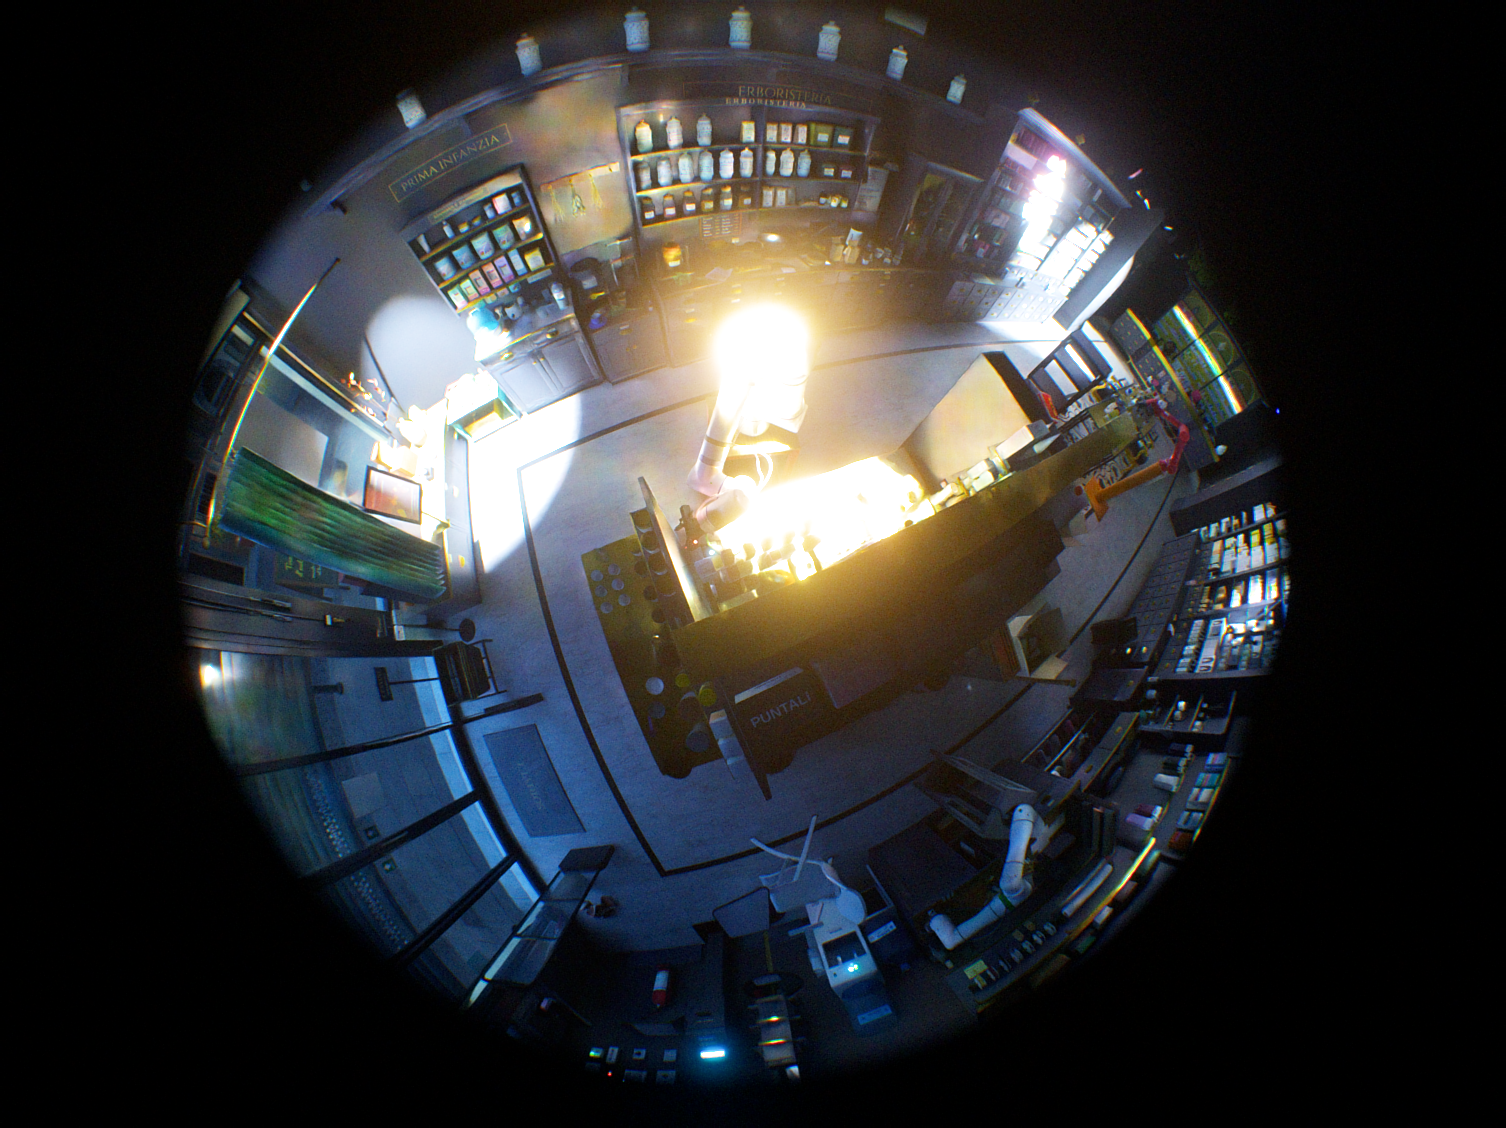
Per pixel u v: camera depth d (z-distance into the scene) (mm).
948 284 2628
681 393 2797
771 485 2413
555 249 1687
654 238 1930
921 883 1180
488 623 2221
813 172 1588
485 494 2513
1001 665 1516
